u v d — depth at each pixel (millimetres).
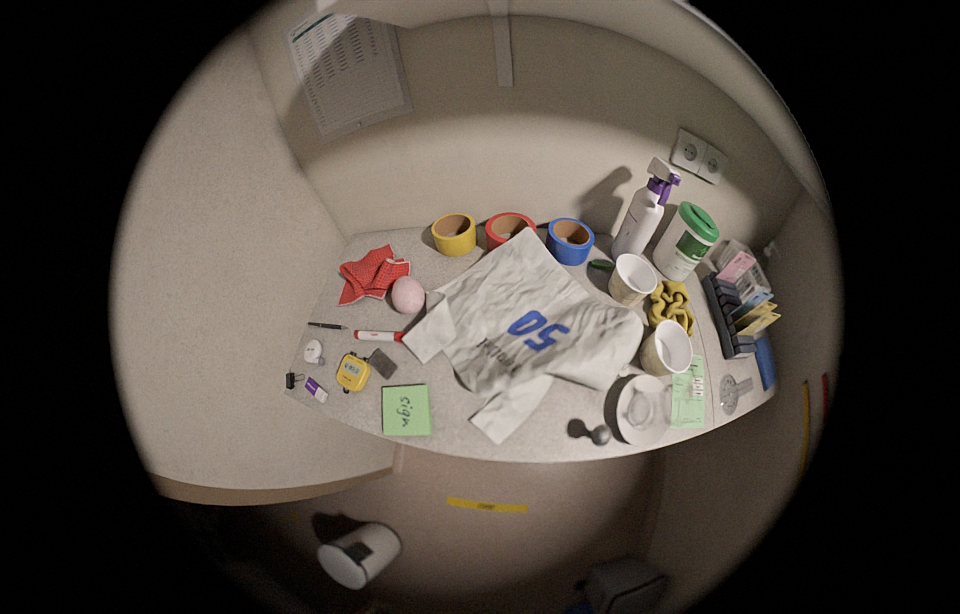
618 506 636
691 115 130
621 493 676
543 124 265
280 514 582
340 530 633
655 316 308
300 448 355
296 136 257
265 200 264
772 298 210
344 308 404
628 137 236
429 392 305
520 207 432
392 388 302
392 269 416
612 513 621
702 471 363
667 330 271
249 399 243
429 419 276
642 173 286
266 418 277
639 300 319
